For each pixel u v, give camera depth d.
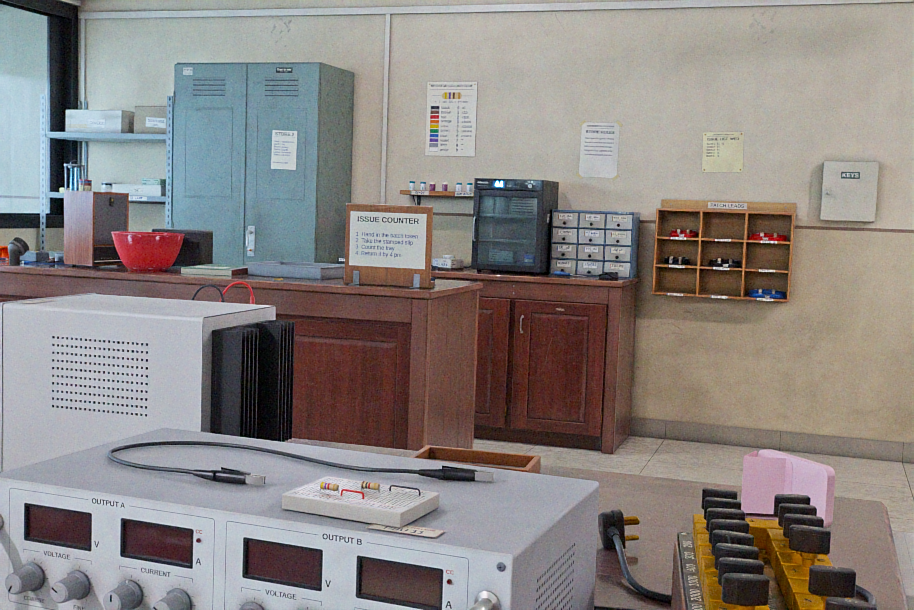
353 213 4.199
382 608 0.647
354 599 0.653
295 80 6.177
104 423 1.058
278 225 6.272
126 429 1.051
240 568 0.681
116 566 0.714
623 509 1.254
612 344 5.688
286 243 6.265
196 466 0.799
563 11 6.187
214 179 6.375
